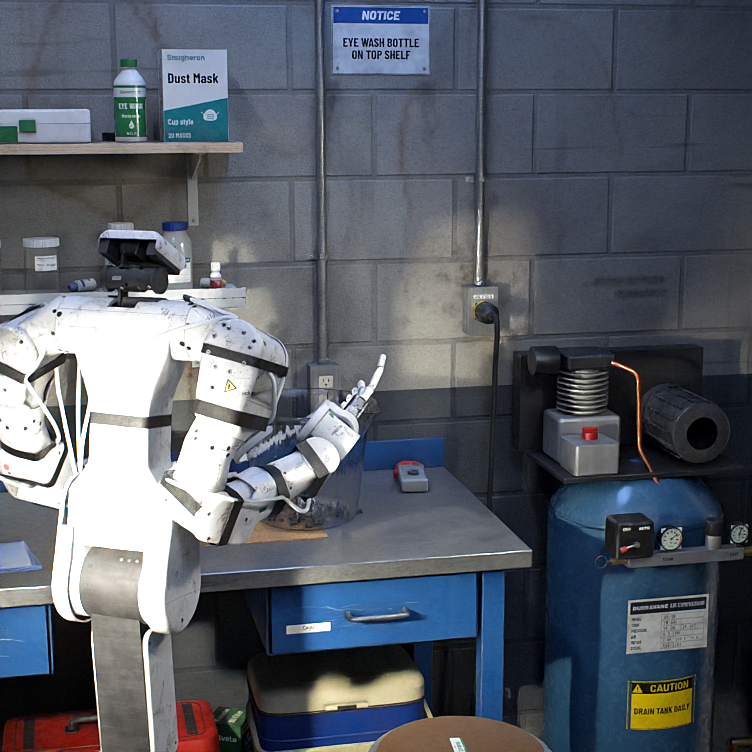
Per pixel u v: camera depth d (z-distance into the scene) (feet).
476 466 11.721
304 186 10.964
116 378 7.840
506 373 11.623
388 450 11.463
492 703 9.737
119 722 8.158
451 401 11.564
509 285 11.484
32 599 8.757
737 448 12.221
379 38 10.867
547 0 11.106
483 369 11.572
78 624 11.232
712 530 10.291
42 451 8.491
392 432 11.503
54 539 9.687
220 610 11.470
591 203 11.505
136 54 10.502
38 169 10.504
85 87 10.467
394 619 9.422
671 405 10.927
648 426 11.183
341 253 11.128
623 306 11.737
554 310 11.610
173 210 10.779
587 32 11.226
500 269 11.441
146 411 7.811
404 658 10.840
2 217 10.513
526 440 11.314
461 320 11.451
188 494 7.631
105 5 10.388
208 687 11.573
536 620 12.111
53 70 10.394
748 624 12.578
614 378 11.379
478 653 9.718
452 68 11.043
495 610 9.608
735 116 11.635
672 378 11.491
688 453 10.783
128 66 9.991
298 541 9.633
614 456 10.591
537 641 12.151
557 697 11.121
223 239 10.904
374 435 11.474
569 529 10.765
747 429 12.207
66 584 7.930
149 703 8.076
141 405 7.800
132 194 10.689
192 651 11.484
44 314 7.986
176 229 10.246
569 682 10.968
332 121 10.916
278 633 9.260
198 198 10.803
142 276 7.859
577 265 11.580
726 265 11.871
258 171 10.864
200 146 9.924
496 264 11.426
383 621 9.407
